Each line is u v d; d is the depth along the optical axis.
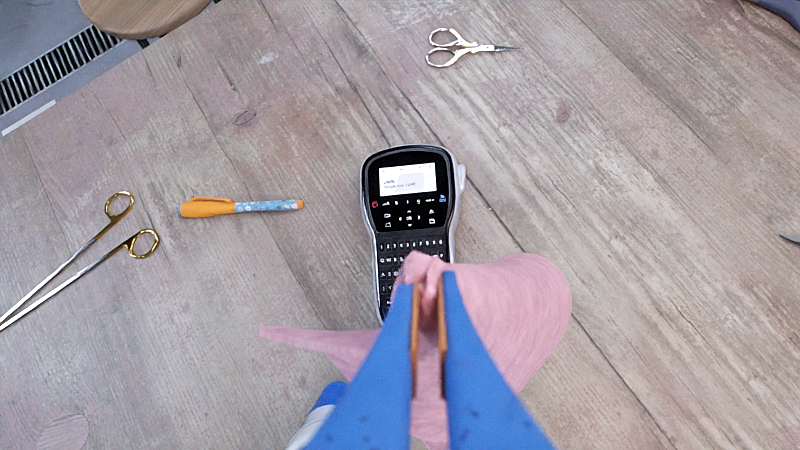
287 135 0.624
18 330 0.601
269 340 0.550
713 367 0.476
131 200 0.626
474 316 0.171
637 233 0.523
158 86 0.677
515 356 0.247
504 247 0.541
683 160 0.538
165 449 0.533
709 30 0.578
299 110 0.632
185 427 0.536
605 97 0.573
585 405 0.483
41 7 2.004
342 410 0.090
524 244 0.538
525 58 0.604
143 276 0.597
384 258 0.516
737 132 0.538
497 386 0.095
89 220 0.632
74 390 0.568
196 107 0.657
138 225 0.619
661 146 0.547
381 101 0.617
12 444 0.561
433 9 0.645
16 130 0.693
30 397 0.574
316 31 0.664
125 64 0.698
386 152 0.540
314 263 0.569
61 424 0.559
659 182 0.536
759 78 0.552
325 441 0.083
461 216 0.558
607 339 0.498
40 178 0.663
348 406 0.091
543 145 0.568
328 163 0.603
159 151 0.646
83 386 0.568
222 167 0.624
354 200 0.584
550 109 0.580
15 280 0.622
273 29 0.676
